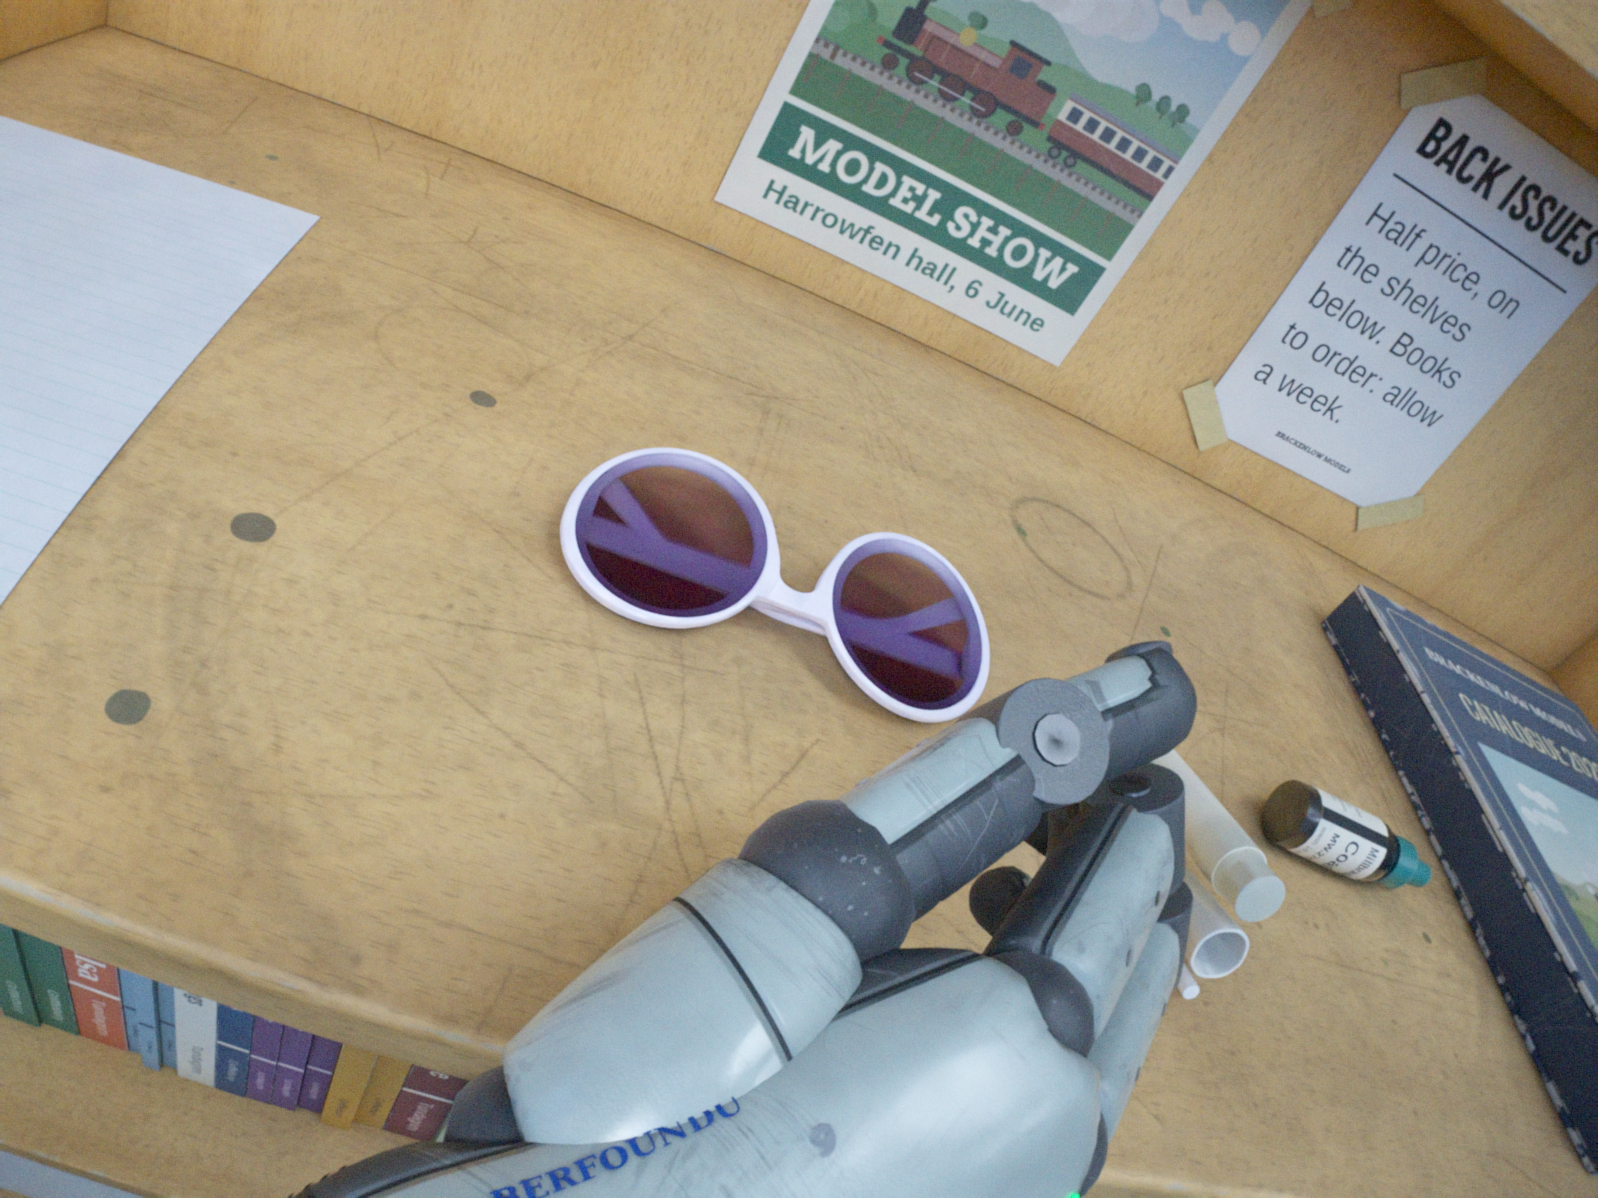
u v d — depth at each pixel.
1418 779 0.420
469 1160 0.091
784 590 0.303
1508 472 0.560
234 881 0.191
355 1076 0.418
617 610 0.287
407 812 0.220
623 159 0.490
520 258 0.428
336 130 0.454
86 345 0.279
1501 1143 0.283
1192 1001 0.275
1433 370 0.522
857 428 0.440
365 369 0.328
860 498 0.398
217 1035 0.409
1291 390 0.541
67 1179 0.564
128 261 0.316
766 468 0.385
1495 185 0.450
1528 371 0.515
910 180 0.487
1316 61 0.425
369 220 0.401
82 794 0.189
